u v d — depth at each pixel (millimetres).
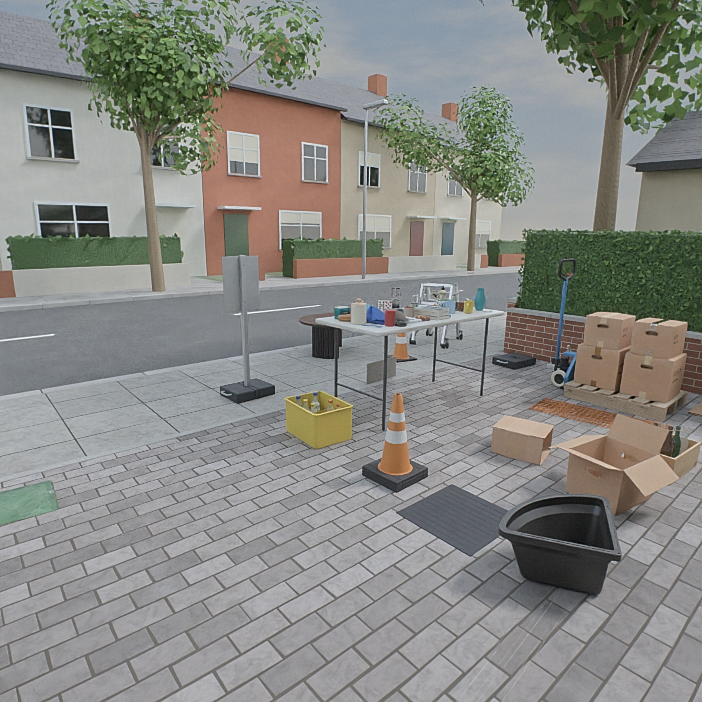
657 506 2434
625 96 5197
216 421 3546
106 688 1410
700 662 1500
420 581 1903
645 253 4544
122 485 2611
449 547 2118
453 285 5963
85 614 1700
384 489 2610
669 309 4459
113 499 2470
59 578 1879
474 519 2325
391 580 1909
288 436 3297
